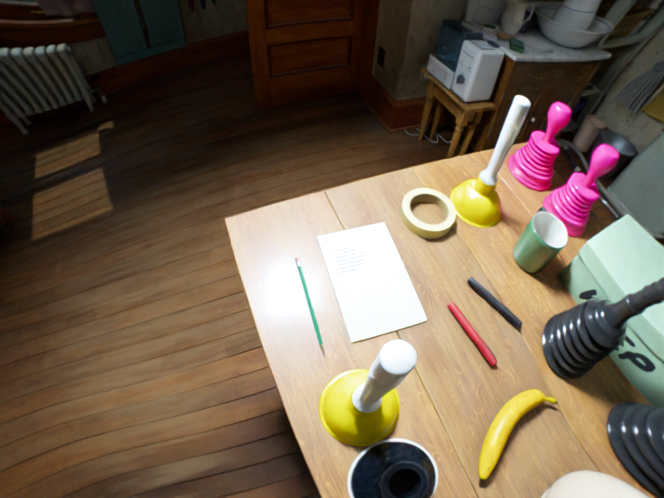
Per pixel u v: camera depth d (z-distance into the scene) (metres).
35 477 0.924
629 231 0.519
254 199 1.657
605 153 0.510
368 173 1.777
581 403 0.452
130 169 1.775
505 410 0.431
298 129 1.965
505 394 0.471
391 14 1.526
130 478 0.938
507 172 0.748
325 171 1.774
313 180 1.736
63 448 0.971
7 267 1.382
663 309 0.427
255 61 1.780
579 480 0.325
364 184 0.701
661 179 1.476
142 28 1.941
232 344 1.262
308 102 2.129
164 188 1.691
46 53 1.767
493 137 1.644
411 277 0.586
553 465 0.401
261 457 1.033
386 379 0.255
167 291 1.370
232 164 1.791
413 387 0.482
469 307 0.556
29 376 1.101
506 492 0.384
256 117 2.029
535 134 0.676
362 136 1.946
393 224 0.647
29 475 0.927
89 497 0.898
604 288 0.482
